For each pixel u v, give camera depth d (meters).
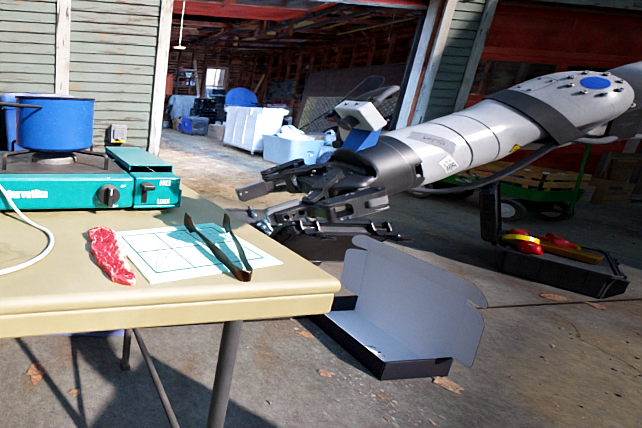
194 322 0.352
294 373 1.012
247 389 0.950
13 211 0.547
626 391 0.992
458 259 1.833
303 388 0.960
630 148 3.636
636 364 1.103
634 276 1.716
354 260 1.314
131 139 2.835
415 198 3.069
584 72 0.318
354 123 0.351
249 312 0.359
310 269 0.388
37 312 0.316
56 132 0.567
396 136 0.354
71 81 2.654
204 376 0.989
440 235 2.178
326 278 0.369
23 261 0.383
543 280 1.602
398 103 3.314
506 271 1.692
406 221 2.426
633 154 3.359
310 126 8.070
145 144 2.856
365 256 1.276
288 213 0.340
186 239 0.454
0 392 0.913
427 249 1.950
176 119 9.214
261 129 5.099
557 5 3.058
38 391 0.920
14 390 0.921
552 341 1.198
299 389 0.956
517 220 2.441
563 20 3.206
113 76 2.682
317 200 0.338
